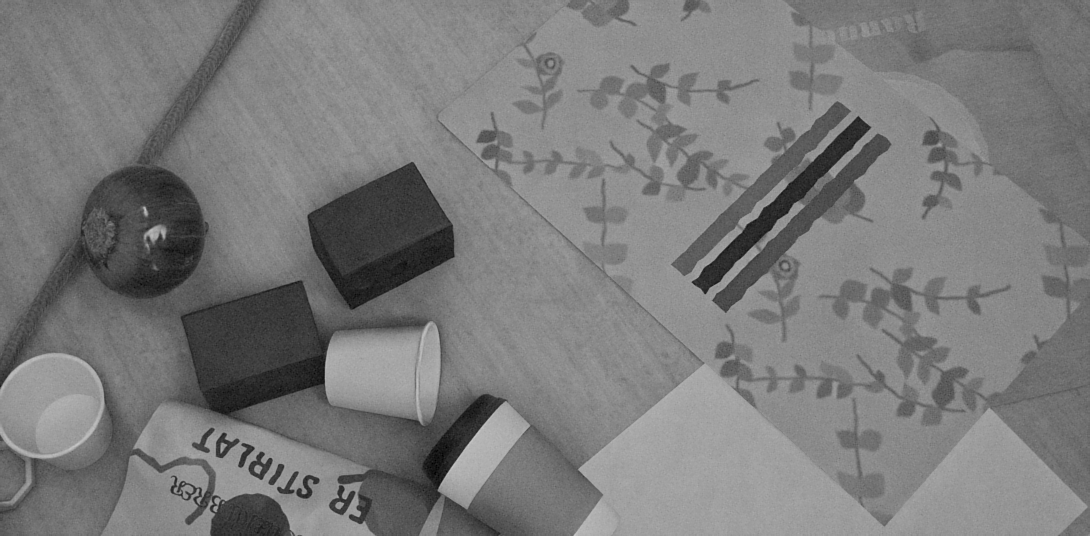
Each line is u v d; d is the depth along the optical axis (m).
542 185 0.924
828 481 0.843
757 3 0.982
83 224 0.853
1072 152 0.934
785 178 0.926
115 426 0.857
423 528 0.829
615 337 0.882
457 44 0.971
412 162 0.876
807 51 0.966
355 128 0.944
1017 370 0.870
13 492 0.840
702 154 0.933
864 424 0.855
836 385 0.865
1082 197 0.920
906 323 0.883
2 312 0.888
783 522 0.833
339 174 0.929
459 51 0.969
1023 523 0.833
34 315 0.878
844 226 0.911
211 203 0.920
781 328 0.881
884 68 0.962
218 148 0.937
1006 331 0.881
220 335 0.828
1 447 0.847
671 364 0.874
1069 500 0.838
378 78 0.960
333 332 0.883
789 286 0.893
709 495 0.839
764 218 0.913
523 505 0.782
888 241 0.907
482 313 0.888
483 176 0.929
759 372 0.869
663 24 0.976
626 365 0.874
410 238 0.854
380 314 0.888
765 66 0.962
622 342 0.880
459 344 0.880
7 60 0.966
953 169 0.928
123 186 0.843
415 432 0.856
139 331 0.883
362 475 0.817
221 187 0.925
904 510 0.836
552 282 0.897
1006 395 0.865
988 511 0.836
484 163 0.933
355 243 0.852
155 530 0.824
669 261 0.902
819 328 0.881
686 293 0.892
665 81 0.957
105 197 0.846
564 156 0.934
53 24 0.978
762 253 0.902
